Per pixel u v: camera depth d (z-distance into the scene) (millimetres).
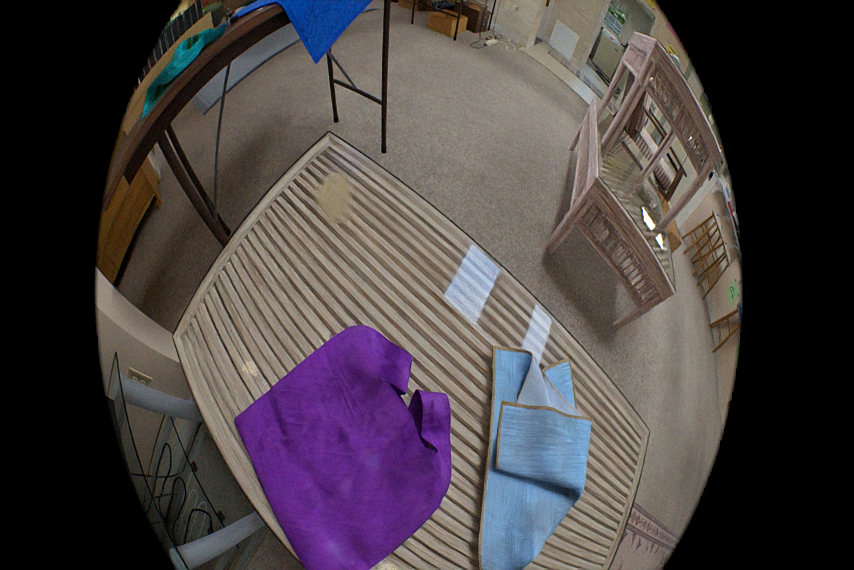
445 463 284
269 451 261
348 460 274
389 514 254
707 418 756
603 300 953
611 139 676
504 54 1903
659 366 875
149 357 292
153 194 709
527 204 1073
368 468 274
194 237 784
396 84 1316
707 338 1133
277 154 1001
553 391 338
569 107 1720
